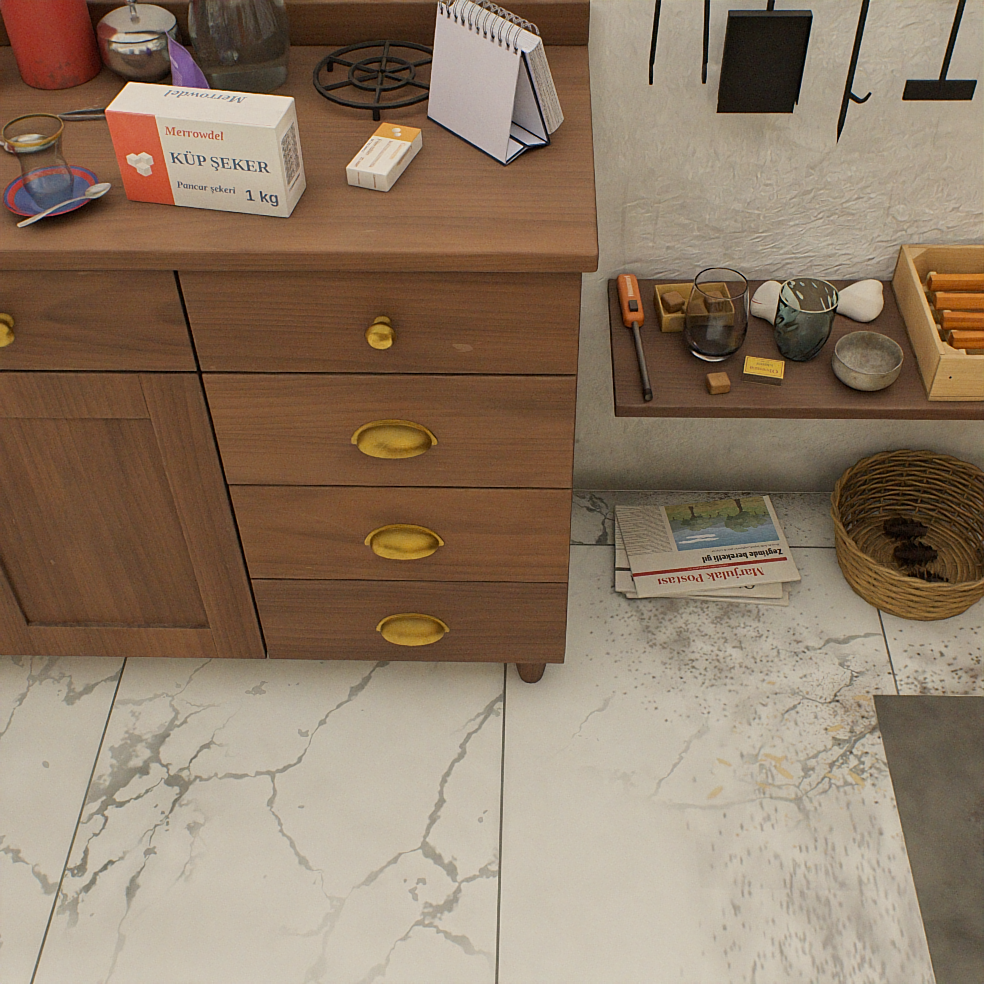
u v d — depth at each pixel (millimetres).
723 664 1945
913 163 1735
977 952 1616
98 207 1355
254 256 1299
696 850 1725
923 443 2113
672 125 1705
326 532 1622
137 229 1324
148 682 1938
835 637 1978
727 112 1641
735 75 1603
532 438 1491
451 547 1635
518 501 1569
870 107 1677
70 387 1455
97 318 1380
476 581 1688
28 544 1669
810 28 1540
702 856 1719
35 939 1650
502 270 1302
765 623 2000
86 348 1412
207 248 1298
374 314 1365
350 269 1307
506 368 1414
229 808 1782
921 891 1676
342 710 1896
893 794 1781
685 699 1900
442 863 1717
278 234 1313
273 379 1436
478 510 1583
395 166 1371
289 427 1490
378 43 1574
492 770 1819
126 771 1827
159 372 1439
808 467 2161
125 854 1734
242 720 1886
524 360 1405
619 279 1849
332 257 1297
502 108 1369
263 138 1269
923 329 1701
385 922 1659
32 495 1600
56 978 1613
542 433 1484
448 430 1486
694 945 1631
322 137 1451
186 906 1679
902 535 2105
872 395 1690
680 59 1637
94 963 1626
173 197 1346
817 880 1691
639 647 1970
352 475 1545
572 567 2089
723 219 1809
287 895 1688
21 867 1723
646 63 1643
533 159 1410
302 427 1489
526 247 1290
